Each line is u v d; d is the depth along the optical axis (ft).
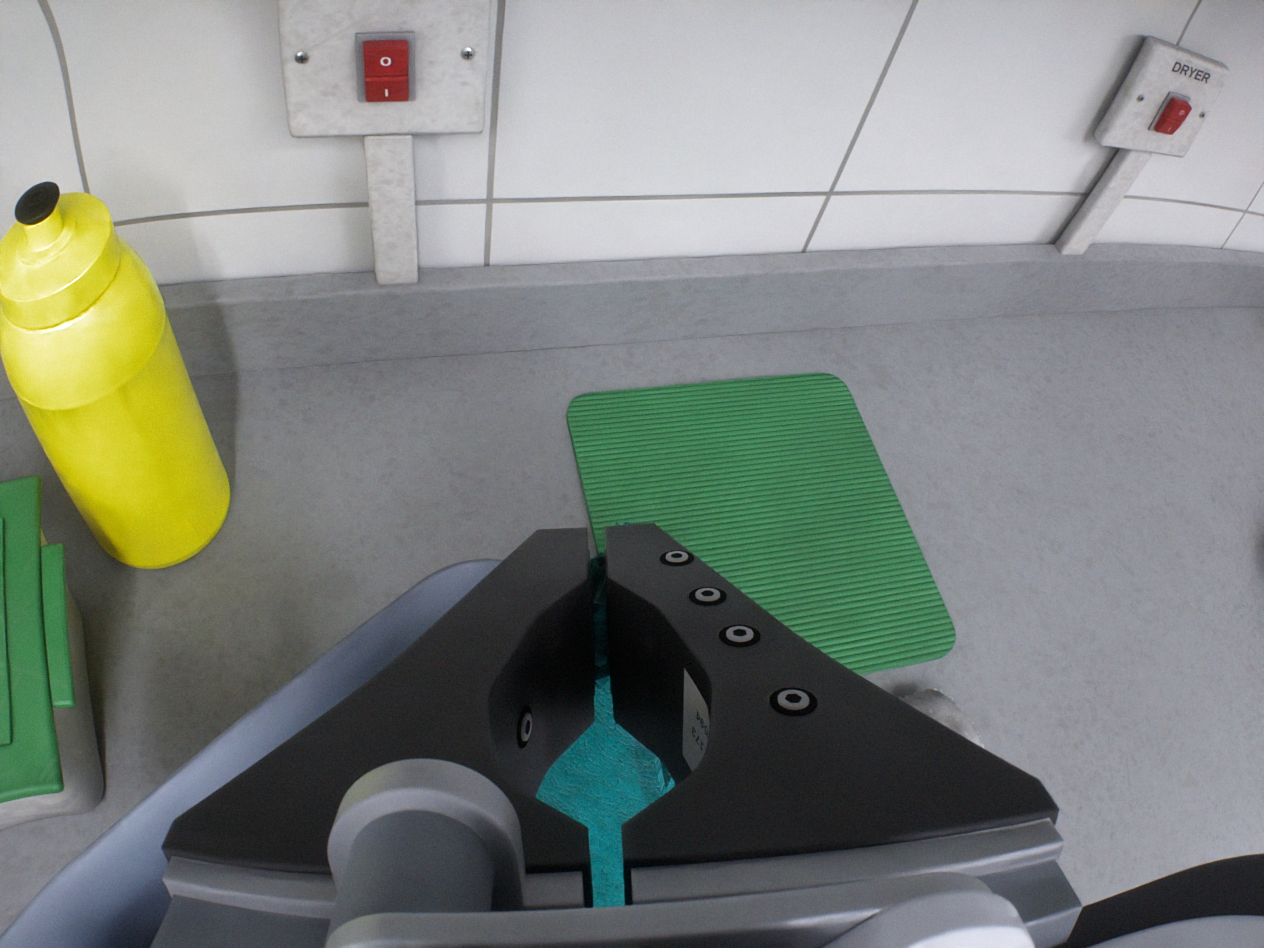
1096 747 1.475
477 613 0.397
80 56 1.026
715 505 1.600
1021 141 1.673
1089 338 2.085
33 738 0.870
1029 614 1.609
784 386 1.795
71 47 1.007
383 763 0.294
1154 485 1.855
